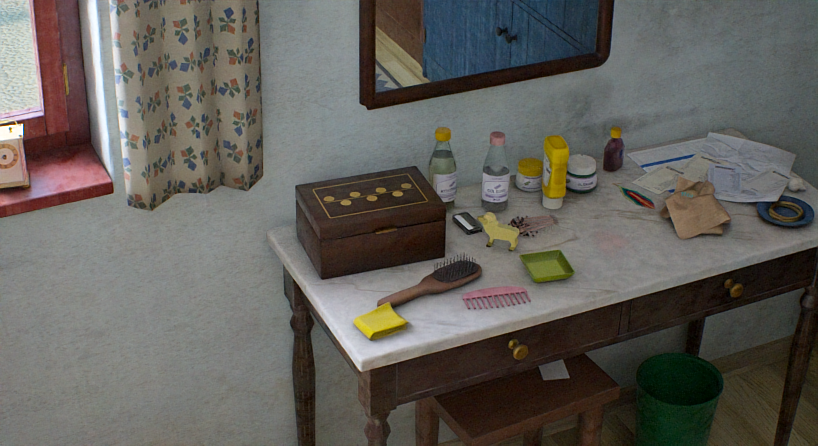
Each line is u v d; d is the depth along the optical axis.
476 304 2.608
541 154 3.054
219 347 2.933
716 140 3.178
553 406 2.850
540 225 2.850
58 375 2.790
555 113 3.016
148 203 2.596
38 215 2.597
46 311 2.706
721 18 3.088
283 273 2.877
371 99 2.754
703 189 2.876
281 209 2.832
